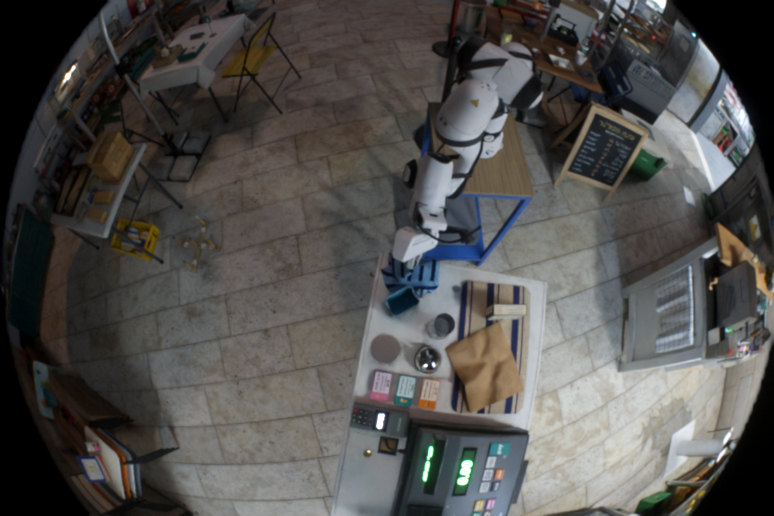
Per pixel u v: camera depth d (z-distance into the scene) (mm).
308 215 2101
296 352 1852
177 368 1788
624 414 1709
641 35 1615
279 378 1804
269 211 2109
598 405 1743
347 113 2359
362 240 2054
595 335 1885
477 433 831
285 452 1671
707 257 1092
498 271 2007
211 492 1539
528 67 654
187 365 1798
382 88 2447
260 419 1725
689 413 1638
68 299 1877
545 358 1848
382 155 2239
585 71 1613
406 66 2544
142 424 1640
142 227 2042
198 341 1849
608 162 1863
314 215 2101
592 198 2186
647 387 1756
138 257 1979
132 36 2112
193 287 1951
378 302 1070
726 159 2658
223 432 1684
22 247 1311
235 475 1599
